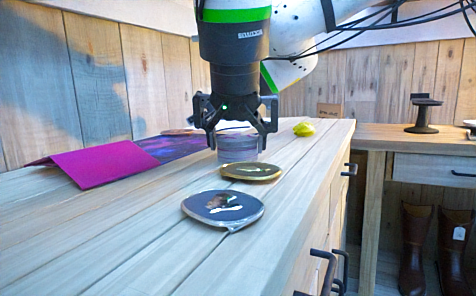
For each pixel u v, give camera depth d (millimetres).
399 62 1290
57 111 563
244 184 370
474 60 1171
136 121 749
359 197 1502
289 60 598
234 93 397
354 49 1361
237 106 437
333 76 1428
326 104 1215
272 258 211
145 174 428
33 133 525
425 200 1364
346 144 687
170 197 335
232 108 440
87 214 297
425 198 1363
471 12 1143
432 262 1364
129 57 714
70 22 574
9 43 482
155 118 813
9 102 488
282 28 524
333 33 1368
